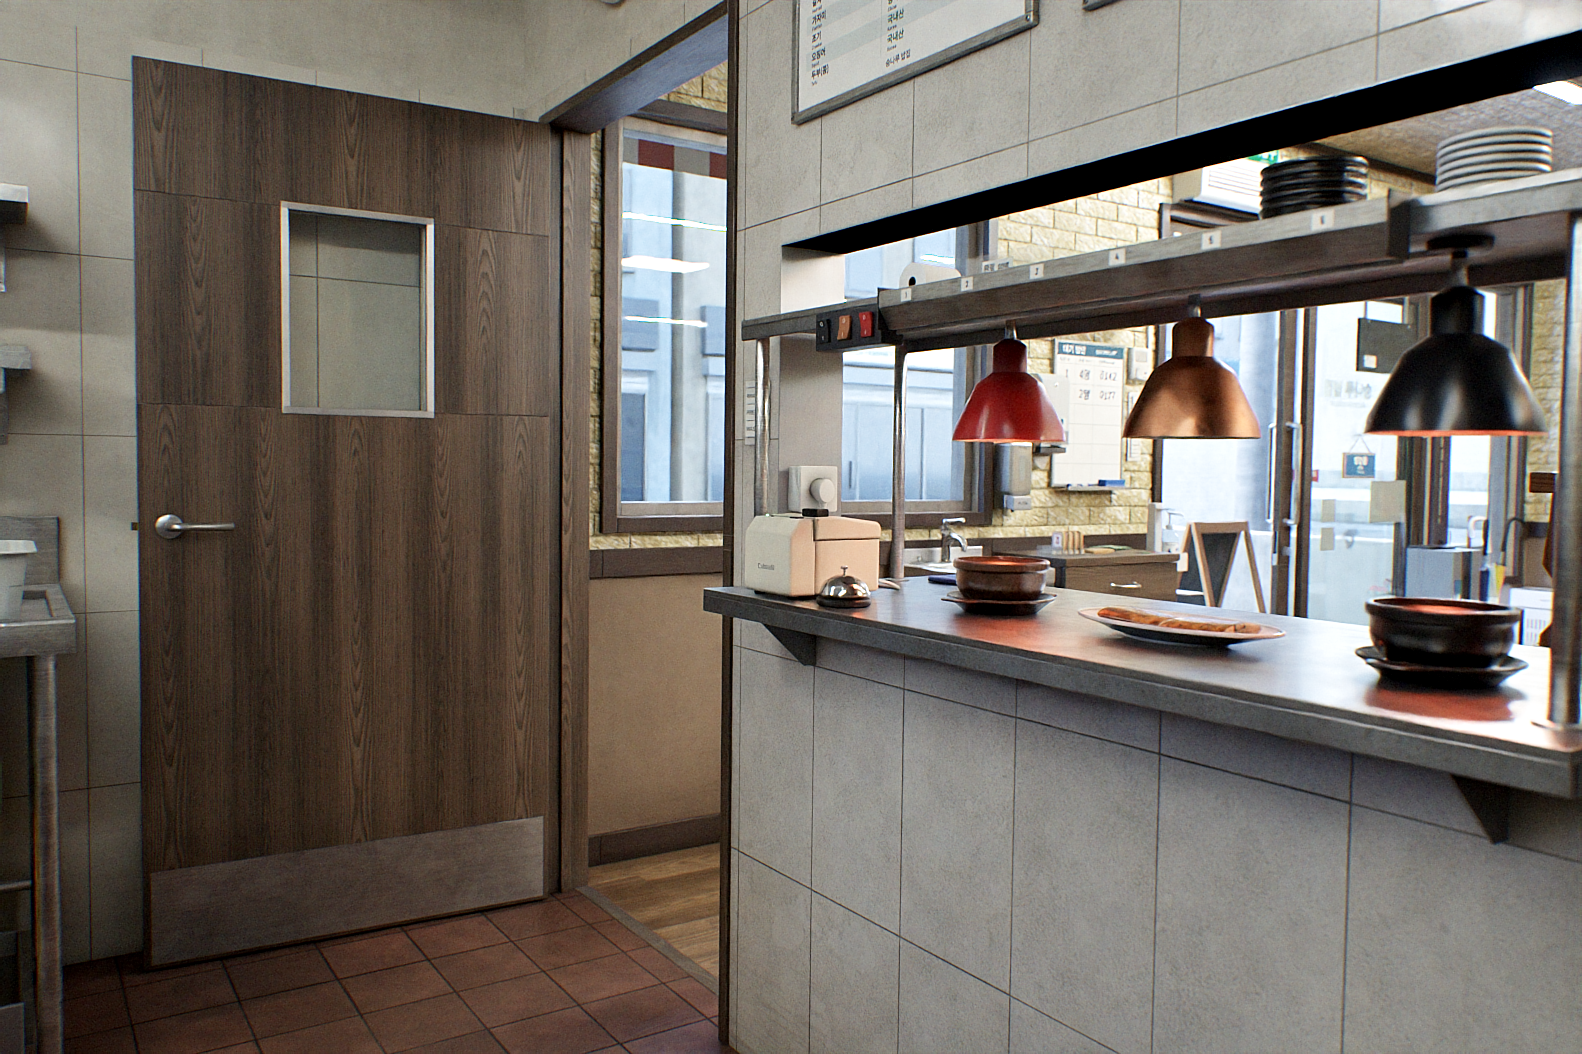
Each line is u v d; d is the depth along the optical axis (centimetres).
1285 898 132.2
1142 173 159.5
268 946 277.3
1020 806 166.6
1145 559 411.7
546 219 303.2
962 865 177.0
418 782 293.3
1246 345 969.4
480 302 295.5
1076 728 157.7
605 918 300.3
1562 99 450.2
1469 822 115.5
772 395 218.5
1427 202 107.9
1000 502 416.9
